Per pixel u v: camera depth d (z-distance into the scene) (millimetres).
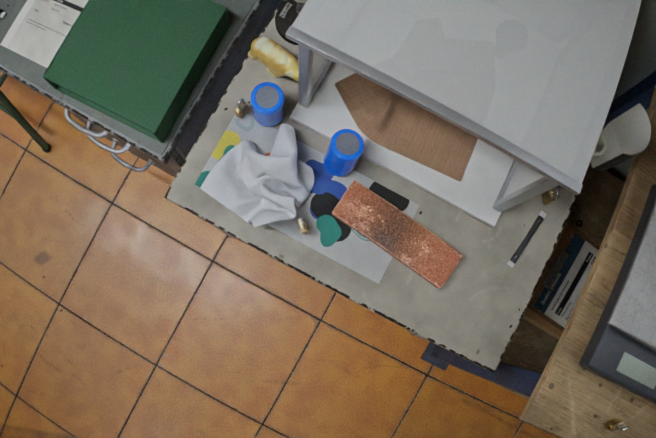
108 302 1769
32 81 1095
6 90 1869
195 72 1060
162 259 1792
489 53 732
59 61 1029
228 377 1741
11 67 1100
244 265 1793
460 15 739
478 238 1060
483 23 738
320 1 739
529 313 1470
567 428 863
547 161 712
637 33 1029
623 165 1567
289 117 1089
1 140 1842
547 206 1070
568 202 1072
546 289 1475
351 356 1755
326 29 734
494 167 1061
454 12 740
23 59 1102
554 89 727
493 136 707
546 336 1523
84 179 1826
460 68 728
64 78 1024
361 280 1046
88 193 1819
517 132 717
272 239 1055
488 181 1057
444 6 741
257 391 1736
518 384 1019
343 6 739
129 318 1763
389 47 731
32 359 1738
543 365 1511
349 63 718
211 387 1735
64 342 1747
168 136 1081
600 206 1579
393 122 1070
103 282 1778
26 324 1752
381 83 717
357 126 1068
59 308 1763
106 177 1828
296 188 1039
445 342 1031
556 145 715
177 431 1712
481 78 727
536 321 1467
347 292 1043
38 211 1808
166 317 1765
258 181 1035
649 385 824
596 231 1568
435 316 1038
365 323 1771
